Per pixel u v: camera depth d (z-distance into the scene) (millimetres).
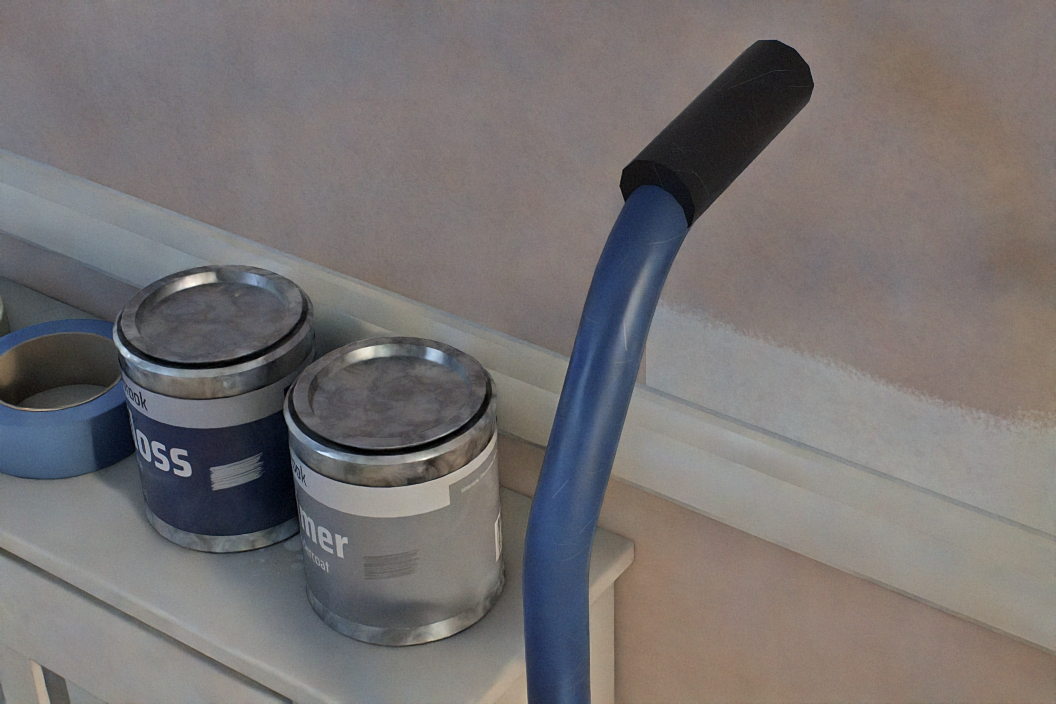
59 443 1000
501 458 993
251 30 945
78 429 999
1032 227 731
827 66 751
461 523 867
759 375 854
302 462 858
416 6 869
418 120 905
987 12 698
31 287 1187
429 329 958
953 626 859
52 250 1133
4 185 1123
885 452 832
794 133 777
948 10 707
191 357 896
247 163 999
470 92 876
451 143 900
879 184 764
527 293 919
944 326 779
